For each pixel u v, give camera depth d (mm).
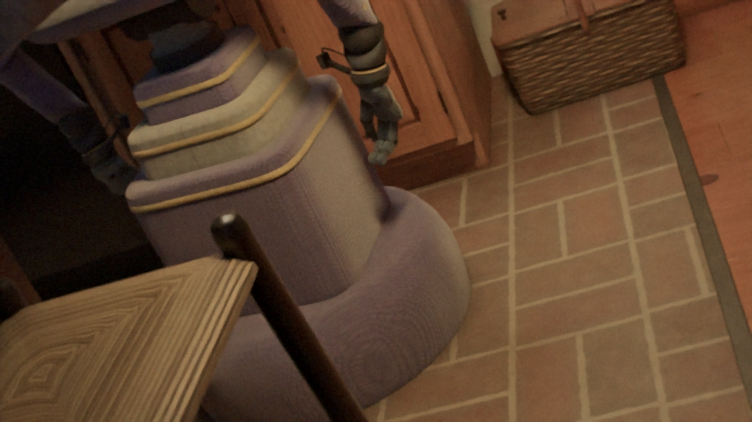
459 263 1914
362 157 1892
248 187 1669
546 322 1771
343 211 1777
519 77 2440
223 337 866
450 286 1839
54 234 2484
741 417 1399
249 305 1808
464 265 1959
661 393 1506
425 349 1786
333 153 1786
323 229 1717
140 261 2586
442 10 2345
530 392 1631
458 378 1737
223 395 1799
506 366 1712
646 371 1560
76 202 2429
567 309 1778
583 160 2205
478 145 2337
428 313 1782
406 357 1768
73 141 1925
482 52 2772
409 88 2185
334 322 1718
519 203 2159
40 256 2523
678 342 1586
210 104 1694
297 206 1682
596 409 1535
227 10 2147
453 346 1821
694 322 1611
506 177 2281
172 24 1684
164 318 877
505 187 2243
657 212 1919
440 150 2272
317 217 1706
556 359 1674
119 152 2352
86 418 780
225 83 1678
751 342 1513
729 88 2215
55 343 906
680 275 1728
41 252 2516
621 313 1707
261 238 1719
